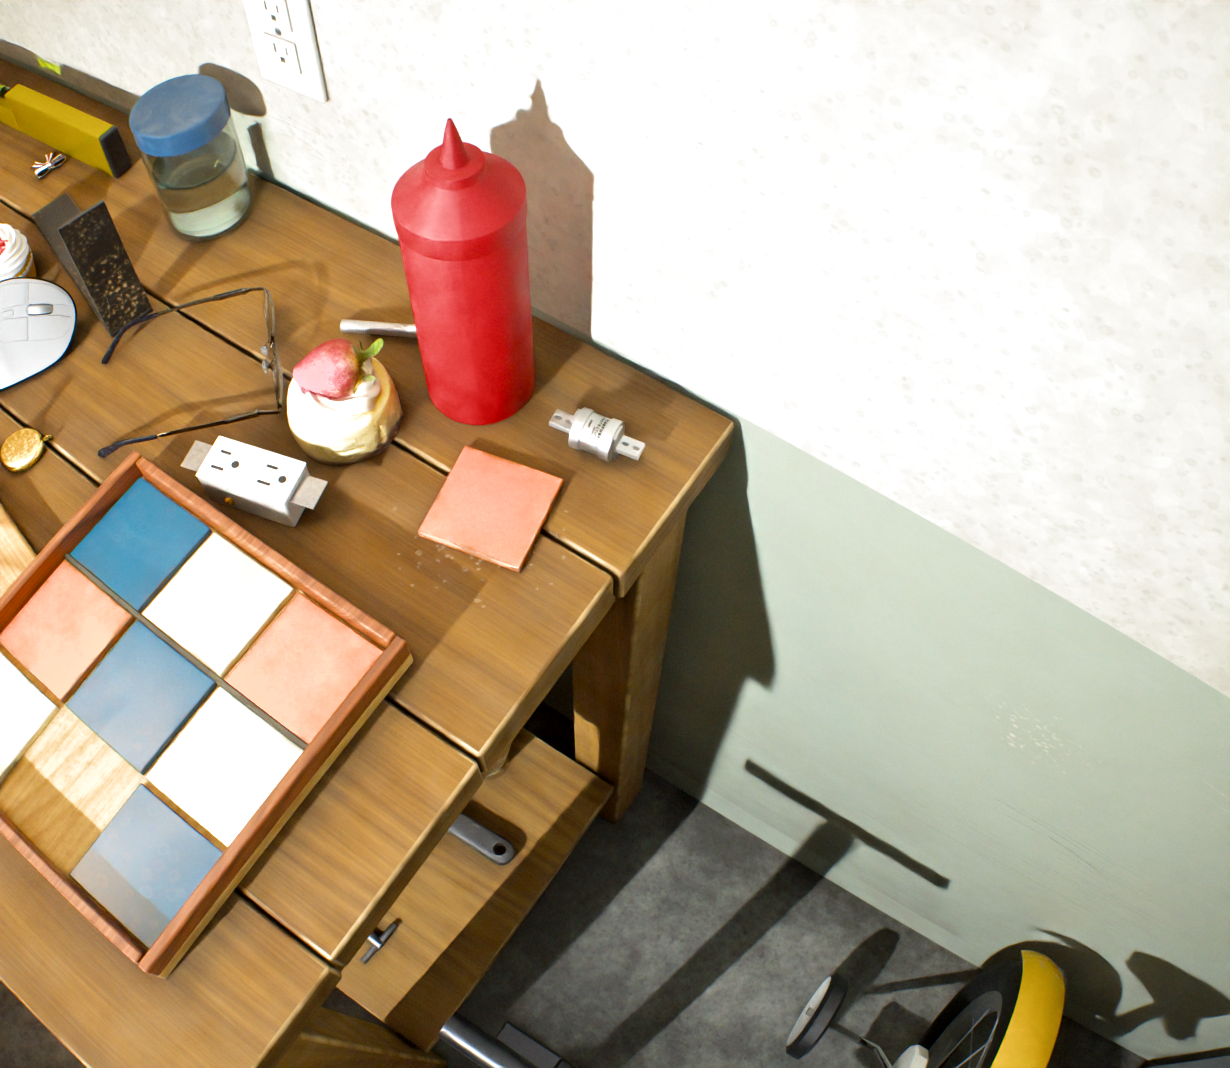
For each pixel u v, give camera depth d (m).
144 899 0.560
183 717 0.616
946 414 0.629
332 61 0.699
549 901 1.449
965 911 1.263
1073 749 0.829
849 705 1.007
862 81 0.482
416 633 0.668
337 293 0.804
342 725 0.608
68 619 0.644
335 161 0.798
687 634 1.098
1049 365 0.550
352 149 0.772
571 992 1.388
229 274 0.813
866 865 1.335
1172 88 0.386
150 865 0.570
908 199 0.523
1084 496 0.608
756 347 0.687
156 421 0.742
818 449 0.732
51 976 0.548
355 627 0.650
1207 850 0.818
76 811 0.588
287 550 0.694
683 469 0.733
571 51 0.573
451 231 0.583
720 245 0.632
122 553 0.668
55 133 0.869
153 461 0.725
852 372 0.651
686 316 0.704
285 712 0.620
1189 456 0.533
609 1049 1.350
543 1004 1.378
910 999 1.388
